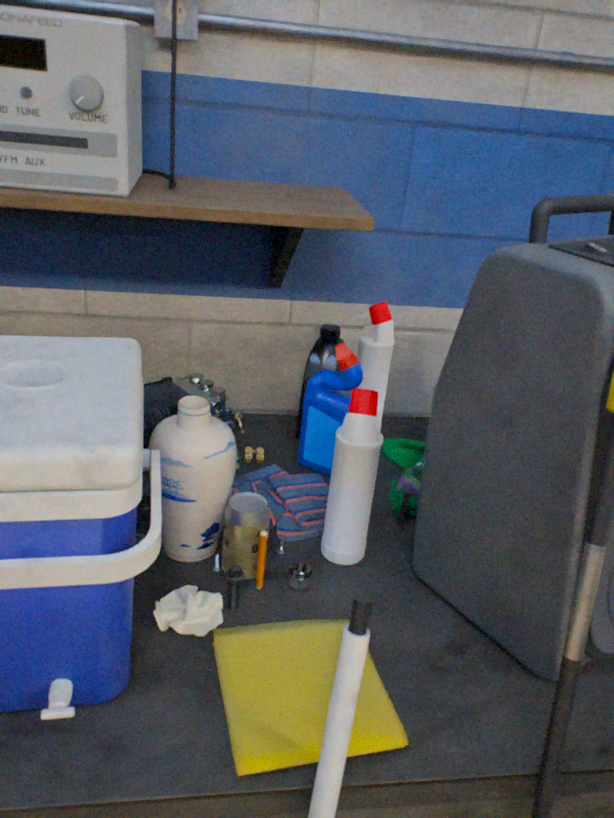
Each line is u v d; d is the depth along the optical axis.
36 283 1.382
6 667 0.787
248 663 0.894
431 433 1.001
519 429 0.875
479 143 1.380
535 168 1.417
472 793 0.826
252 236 1.399
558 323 0.803
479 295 0.885
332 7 1.241
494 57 1.297
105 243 1.366
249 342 1.498
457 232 1.453
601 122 1.394
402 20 1.265
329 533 1.105
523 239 1.480
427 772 0.805
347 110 1.319
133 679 0.881
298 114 1.311
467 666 0.953
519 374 0.859
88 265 1.380
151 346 1.472
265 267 1.430
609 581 0.877
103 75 1.019
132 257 1.385
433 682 0.923
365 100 1.316
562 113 1.376
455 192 1.416
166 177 1.282
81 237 1.355
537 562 0.893
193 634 0.957
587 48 1.330
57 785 0.751
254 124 1.308
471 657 0.968
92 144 1.058
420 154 1.373
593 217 1.480
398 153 1.367
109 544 0.734
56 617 0.766
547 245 0.862
